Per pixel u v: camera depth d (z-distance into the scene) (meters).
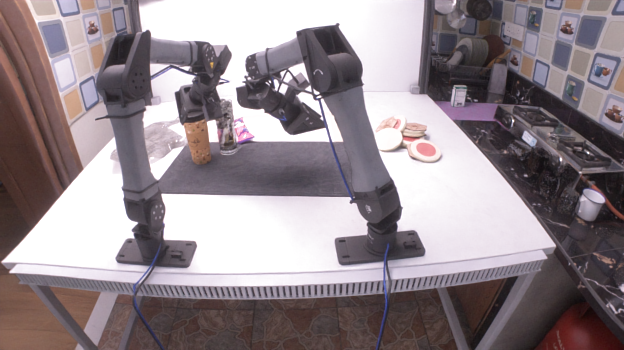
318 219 0.802
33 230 0.743
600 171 0.937
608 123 1.170
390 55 1.514
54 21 1.074
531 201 0.978
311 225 0.784
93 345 0.909
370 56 1.515
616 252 0.748
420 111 1.390
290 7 1.374
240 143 1.137
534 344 1.256
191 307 1.561
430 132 1.211
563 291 1.025
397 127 1.132
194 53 0.689
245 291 0.648
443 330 1.430
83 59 1.304
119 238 0.736
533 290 0.987
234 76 1.535
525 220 0.773
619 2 1.069
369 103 1.464
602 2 1.133
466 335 1.392
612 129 1.149
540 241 0.703
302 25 1.422
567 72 1.403
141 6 1.302
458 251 0.697
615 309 0.598
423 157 1.020
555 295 1.031
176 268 0.665
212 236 0.751
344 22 1.422
